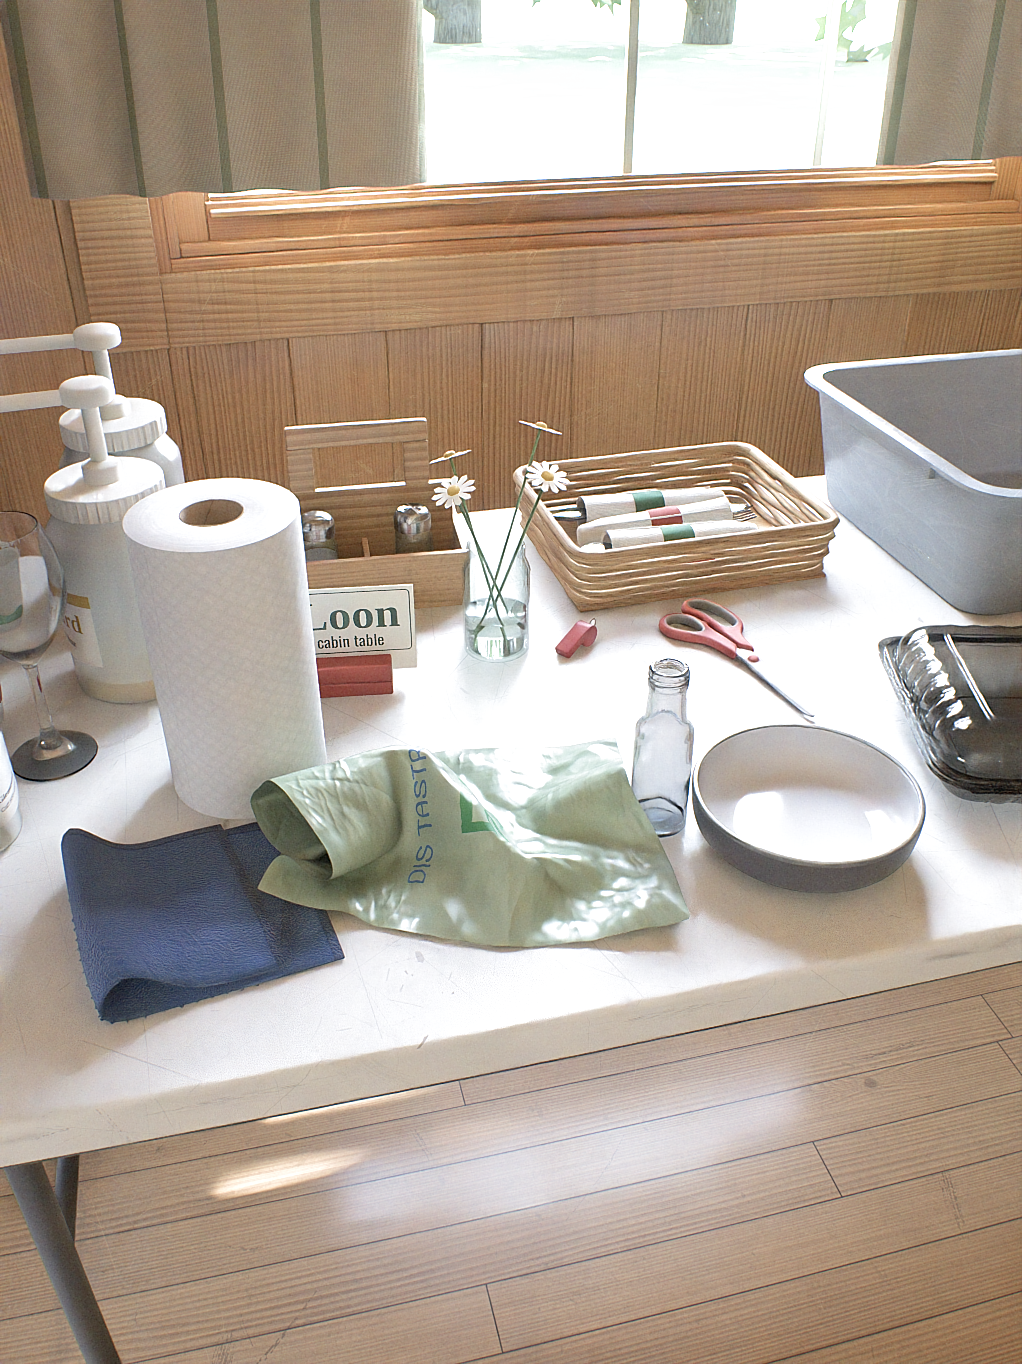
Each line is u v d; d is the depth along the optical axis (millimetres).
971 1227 1384
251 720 847
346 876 835
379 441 1141
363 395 1632
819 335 1749
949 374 1374
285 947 770
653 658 1088
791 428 1823
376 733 989
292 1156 1477
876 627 1134
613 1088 1564
